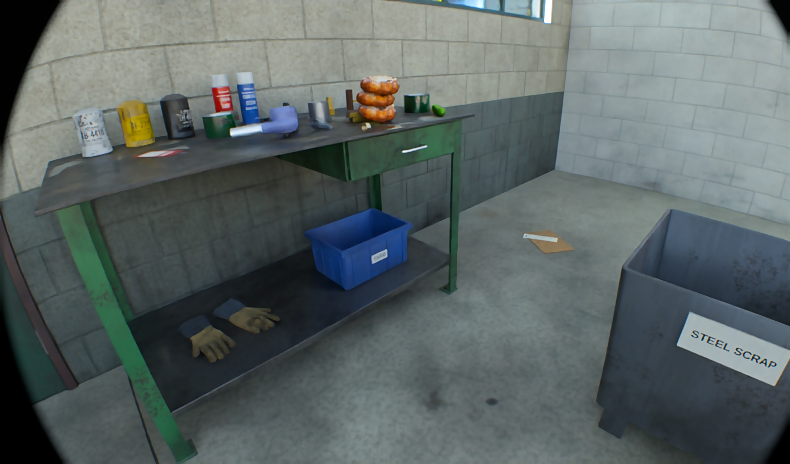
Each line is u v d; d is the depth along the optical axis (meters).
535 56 2.993
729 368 0.761
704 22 2.516
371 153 1.240
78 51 1.030
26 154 0.996
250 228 1.686
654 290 0.842
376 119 1.301
